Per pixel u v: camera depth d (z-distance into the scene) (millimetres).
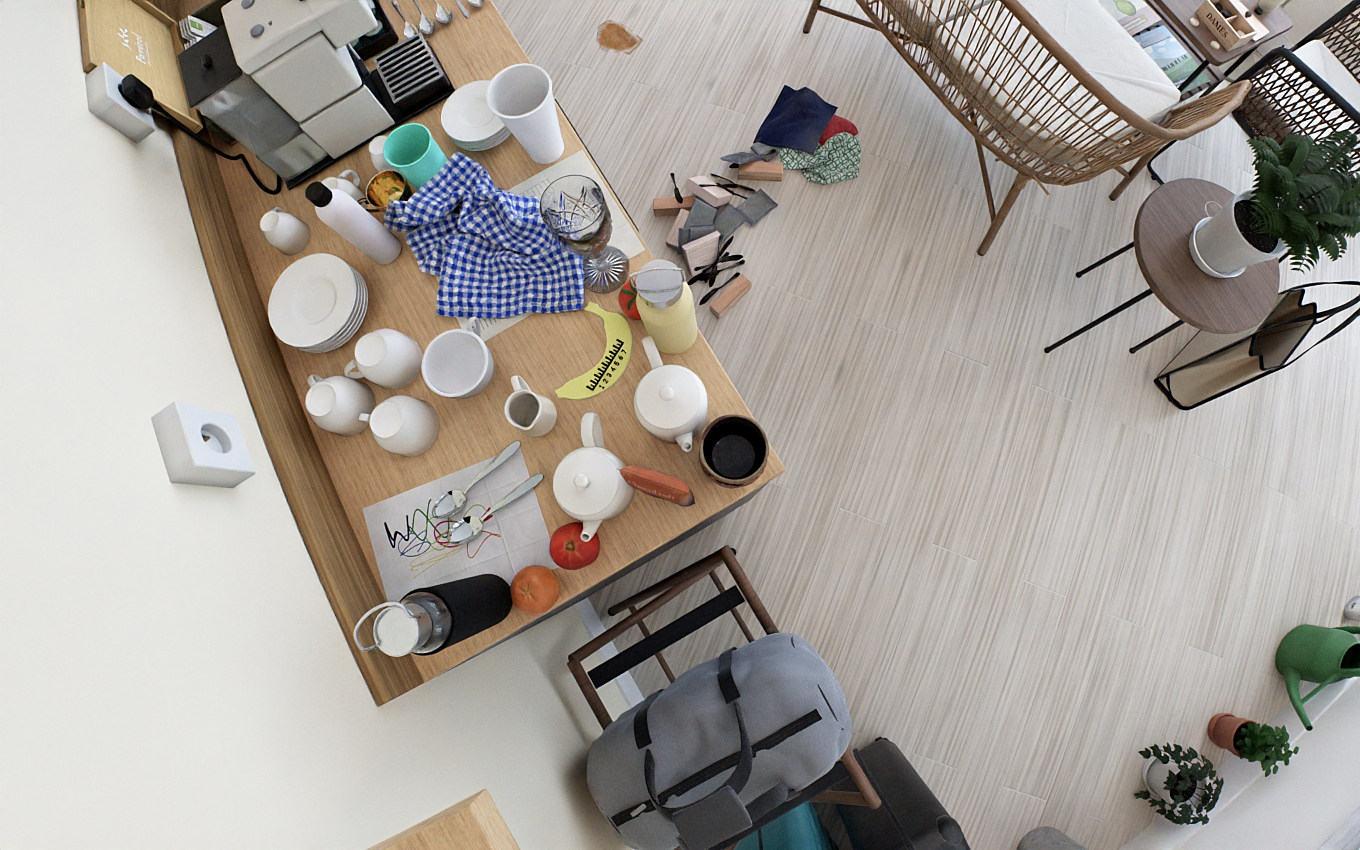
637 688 1521
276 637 528
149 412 511
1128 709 1475
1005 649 1519
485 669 882
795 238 1751
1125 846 1398
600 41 1907
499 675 912
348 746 536
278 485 654
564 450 737
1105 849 1406
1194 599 1522
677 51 1891
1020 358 1665
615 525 718
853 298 1711
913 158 1793
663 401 647
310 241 804
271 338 765
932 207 1759
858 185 1779
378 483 736
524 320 771
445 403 753
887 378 1664
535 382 754
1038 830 1410
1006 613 1536
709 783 832
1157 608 1522
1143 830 1409
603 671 1079
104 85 595
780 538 1591
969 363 1666
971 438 1626
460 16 872
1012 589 1547
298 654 544
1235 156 1778
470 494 730
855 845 1074
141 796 320
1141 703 1476
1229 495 1572
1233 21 1379
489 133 784
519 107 762
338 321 730
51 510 362
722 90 1856
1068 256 1720
